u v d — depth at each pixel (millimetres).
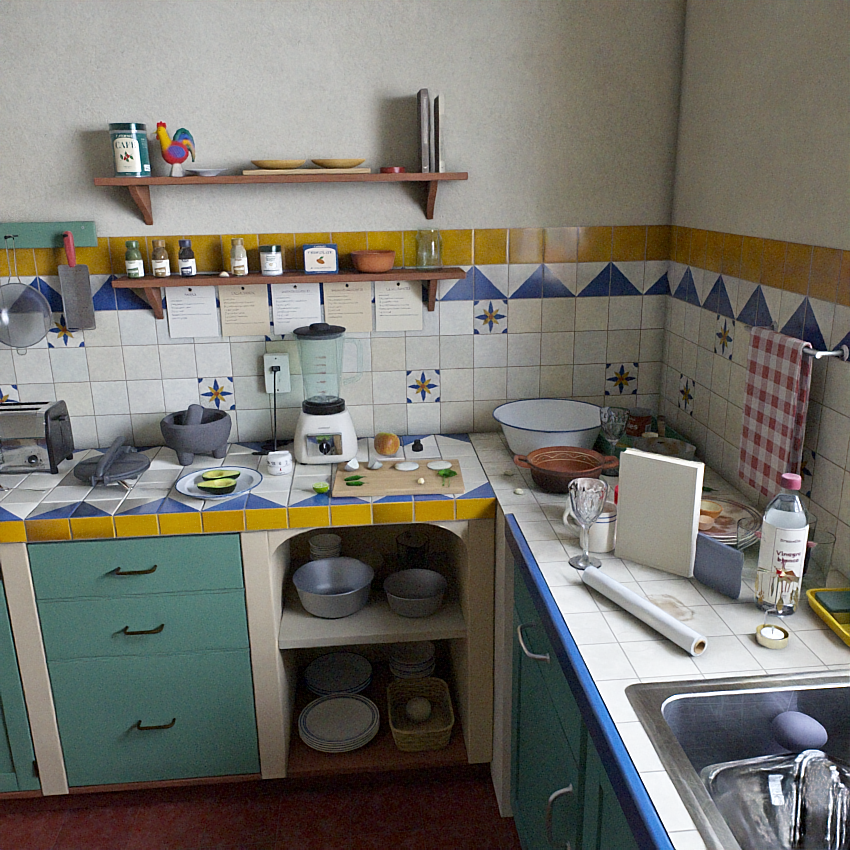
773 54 1815
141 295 2358
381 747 2345
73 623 2066
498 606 2111
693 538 1604
